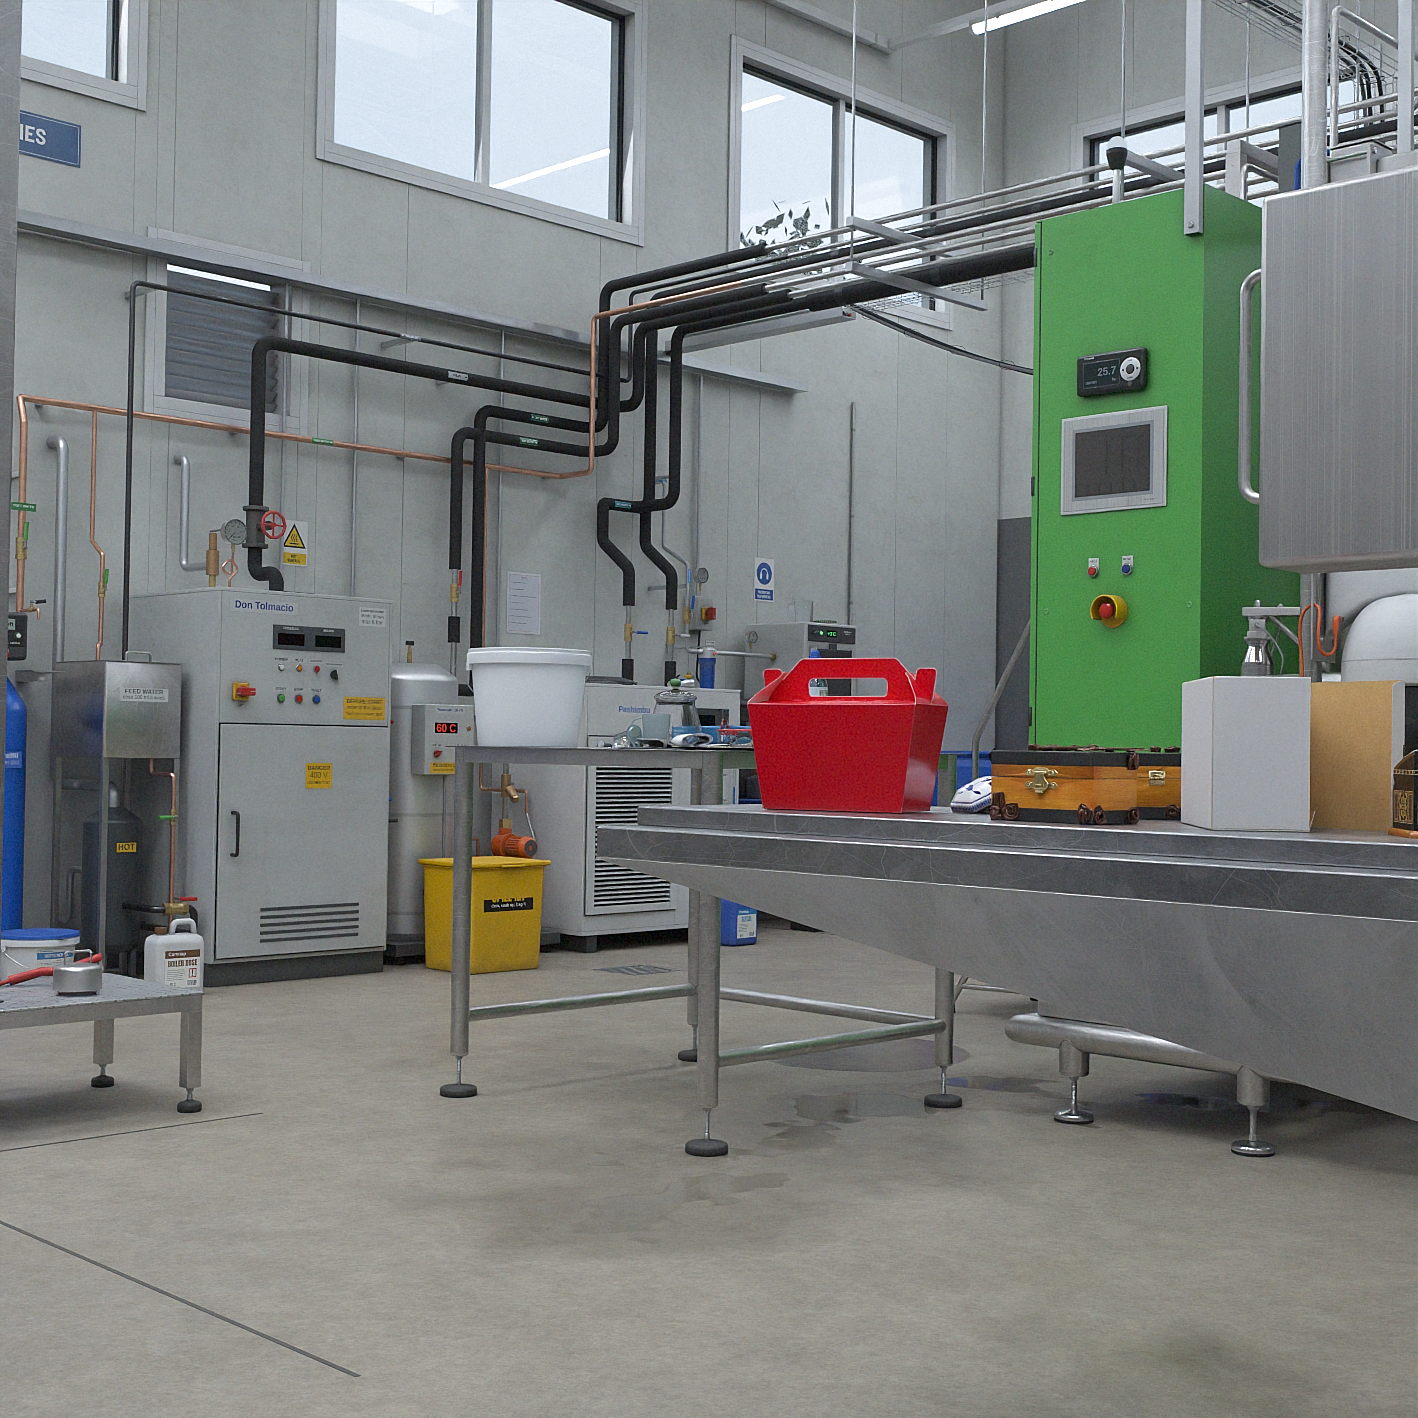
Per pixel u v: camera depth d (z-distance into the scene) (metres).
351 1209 3.767
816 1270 3.379
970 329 11.669
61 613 7.334
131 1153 4.243
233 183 8.015
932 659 11.388
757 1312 3.123
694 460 9.962
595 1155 4.296
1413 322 2.368
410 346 8.664
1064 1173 4.187
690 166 9.949
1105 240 4.788
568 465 9.340
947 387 11.503
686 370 9.916
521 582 9.121
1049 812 2.094
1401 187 2.384
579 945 8.491
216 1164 4.146
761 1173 4.141
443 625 8.791
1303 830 1.939
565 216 9.316
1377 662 3.660
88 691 7.057
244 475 8.047
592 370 9.043
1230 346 4.676
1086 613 4.800
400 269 8.626
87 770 7.537
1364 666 3.684
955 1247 3.550
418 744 7.971
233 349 8.125
